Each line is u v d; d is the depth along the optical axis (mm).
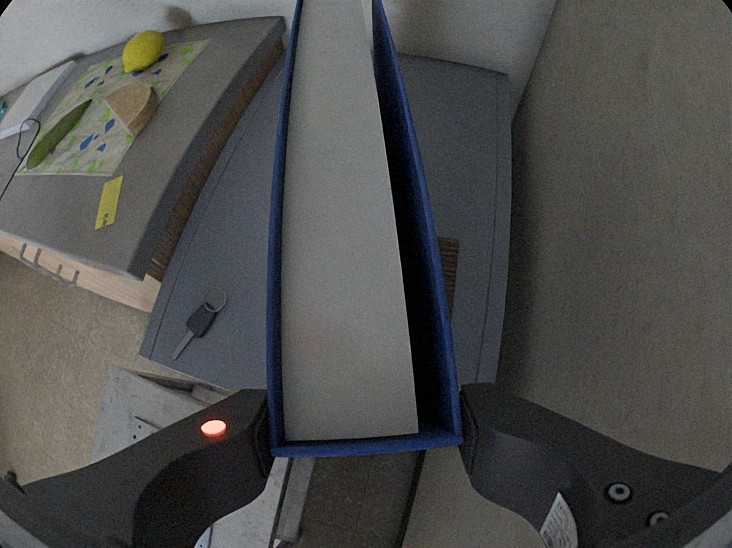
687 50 110
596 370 216
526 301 407
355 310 97
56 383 1023
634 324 181
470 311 370
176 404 565
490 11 407
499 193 422
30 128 462
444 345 88
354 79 132
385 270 101
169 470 54
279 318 97
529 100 498
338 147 118
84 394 1012
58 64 558
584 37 270
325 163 115
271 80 518
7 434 911
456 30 461
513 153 580
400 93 121
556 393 271
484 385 87
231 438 66
